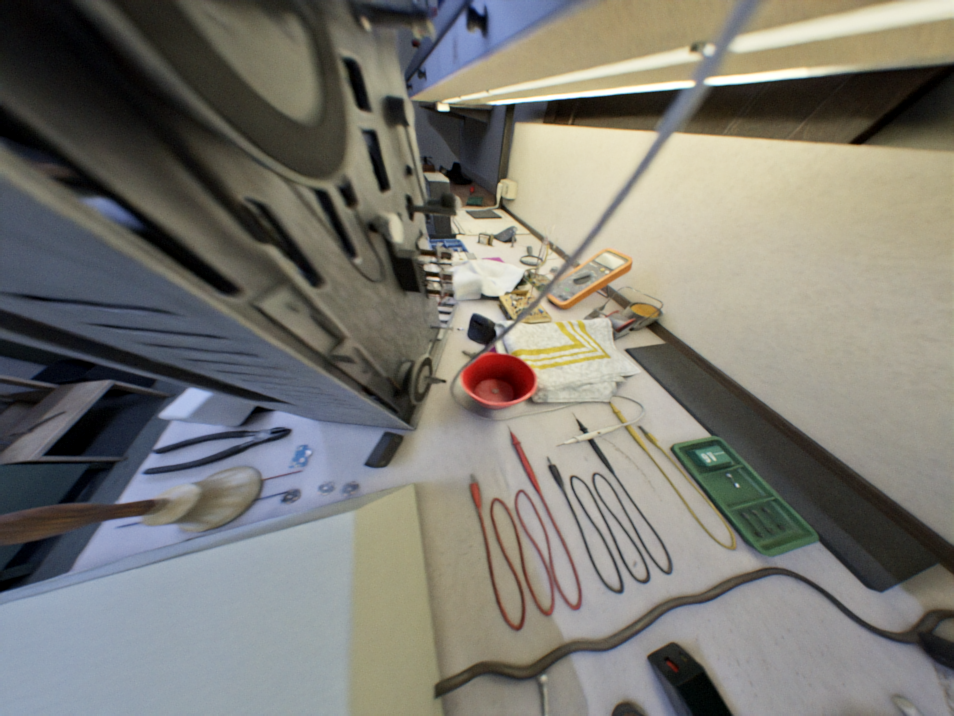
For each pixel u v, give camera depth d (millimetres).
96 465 838
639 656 190
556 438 320
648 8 98
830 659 195
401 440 298
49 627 88
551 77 248
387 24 112
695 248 404
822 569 237
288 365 98
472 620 199
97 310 67
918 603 223
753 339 358
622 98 529
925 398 239
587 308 559
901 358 246
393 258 190
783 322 323
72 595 94
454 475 279
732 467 293
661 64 172
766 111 330
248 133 53
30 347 890
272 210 88
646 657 190
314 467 276
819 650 198
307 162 69
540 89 333
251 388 151
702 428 345
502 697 173
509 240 817
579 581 218
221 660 85
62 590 94
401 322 241
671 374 407
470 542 236
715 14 98
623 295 573
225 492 232
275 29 55
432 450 298
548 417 342
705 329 418
